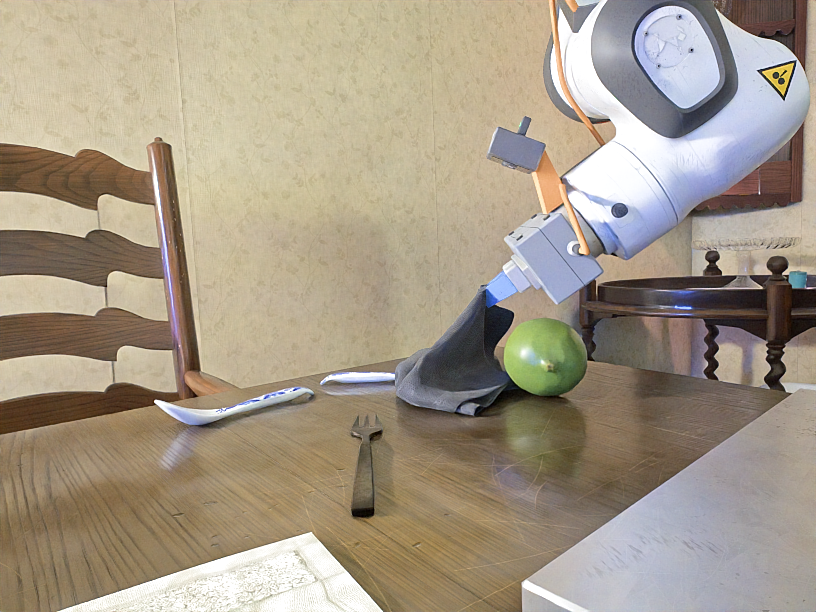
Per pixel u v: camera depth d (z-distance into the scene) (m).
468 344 0.478
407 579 0.216
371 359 1.204
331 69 1.112
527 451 0.339
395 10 1.186
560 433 0.368
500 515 0.262
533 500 0.276
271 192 1.058
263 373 1.070
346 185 1.146
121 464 0.347
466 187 1.324
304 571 0.216
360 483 0.294
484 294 0.490
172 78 0.949
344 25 1.122
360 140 1.158
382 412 0.430
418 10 1.219
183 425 0.419
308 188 1.099
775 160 1.667
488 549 0.234
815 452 0.273
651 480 0.292
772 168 1.627
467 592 0.206
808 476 0.247
